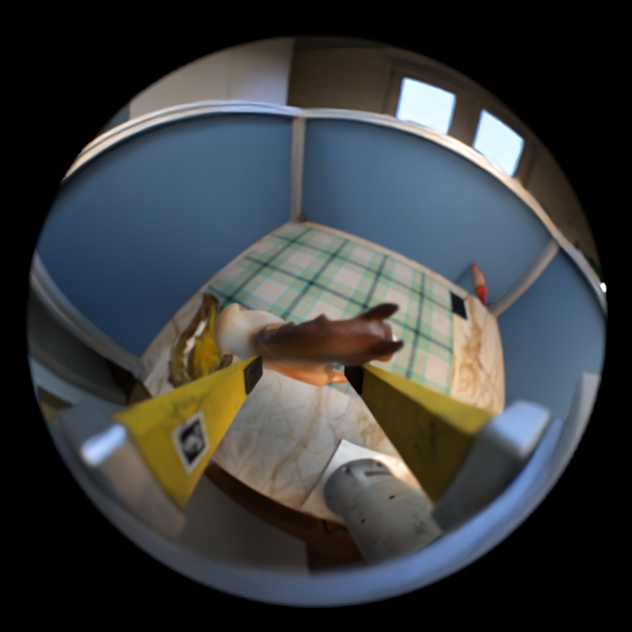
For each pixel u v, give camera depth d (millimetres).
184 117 102
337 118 328
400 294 562
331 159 499
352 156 458
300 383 380
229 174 360
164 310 398
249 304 487
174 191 251
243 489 668
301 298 513
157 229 270
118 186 107
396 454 294
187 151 199
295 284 543
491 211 327
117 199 125
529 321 333
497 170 184
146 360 350
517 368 340
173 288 403
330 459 284
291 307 491
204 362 369
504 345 460
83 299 132
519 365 334
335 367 406
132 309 287
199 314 410
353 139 395
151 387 313
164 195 233
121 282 232
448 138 213
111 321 228
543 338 239
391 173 451
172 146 155
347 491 189
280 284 539
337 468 269
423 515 64
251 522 471
